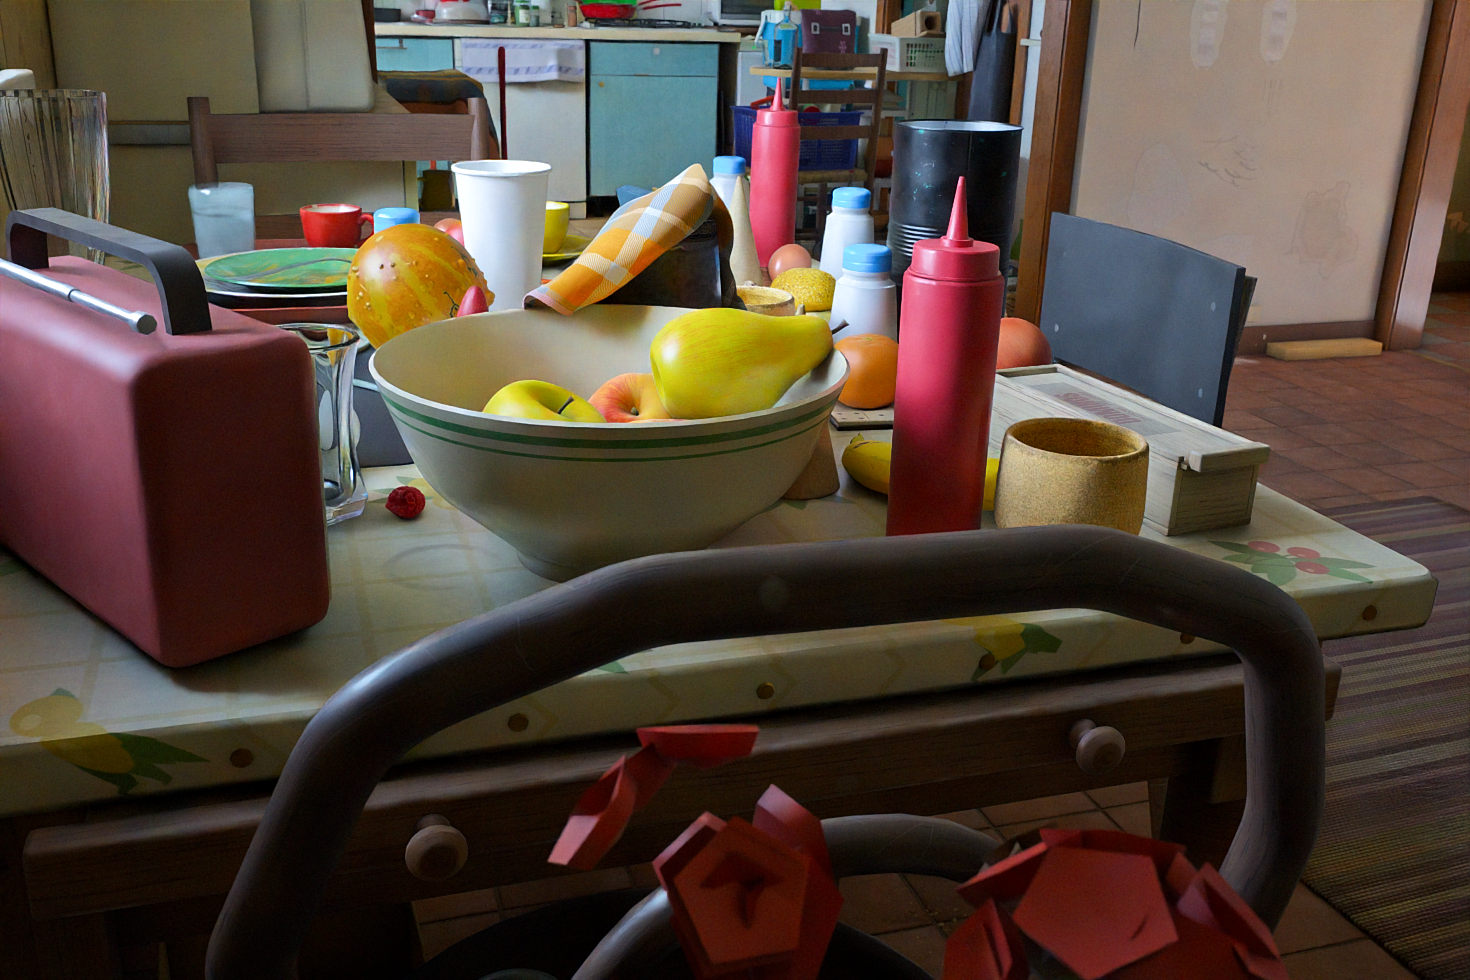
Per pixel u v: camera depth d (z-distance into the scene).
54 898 0.554
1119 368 1.580
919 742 0.663
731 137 6.816
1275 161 4.240
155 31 1.796
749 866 0.239
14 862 0.613
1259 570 0.767
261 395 0.592
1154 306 1.506
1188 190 4.178
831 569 0.394
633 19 6.768
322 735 0.383
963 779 0.793
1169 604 0.428
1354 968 1.602
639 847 0.739
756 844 0.240
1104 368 1.606
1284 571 0.766
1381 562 0.783
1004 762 0.683
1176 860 0.231
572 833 0.262
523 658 0.378
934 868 0.457
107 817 0.576
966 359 0.721
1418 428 3.699
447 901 1.670
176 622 0.592
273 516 0.611
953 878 0.465
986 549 0.408
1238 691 0.716
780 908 0.239
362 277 1.082
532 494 0.643
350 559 0.743
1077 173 4.063
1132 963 0.209
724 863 0.237
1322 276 4.437
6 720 0.573
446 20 6.197
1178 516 0.809
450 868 0.578
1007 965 0.220
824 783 0.653
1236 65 4.089
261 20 1.862
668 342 0.725
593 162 6.546
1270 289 4.391
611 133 6.527
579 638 0.379
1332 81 4.209
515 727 0.617
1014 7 5.099
